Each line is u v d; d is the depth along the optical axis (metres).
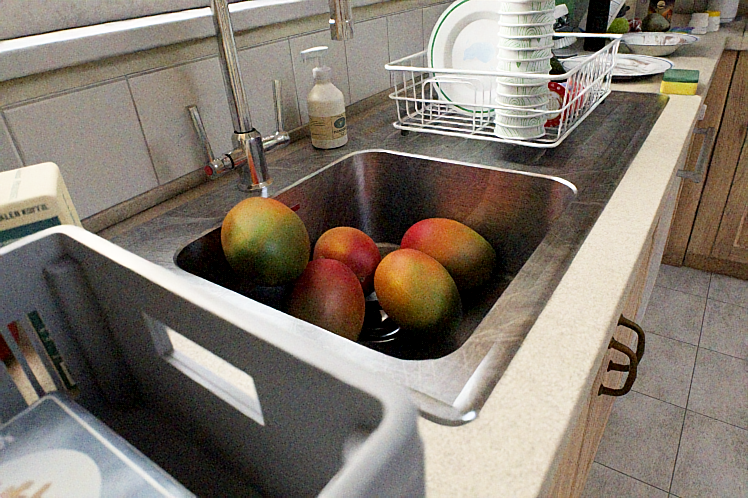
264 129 0.832
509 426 0.330
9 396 0.297
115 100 0.616
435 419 0.337
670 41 1.367
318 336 0.421
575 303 0.437
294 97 0.872
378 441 0.150
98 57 0.577
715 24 1.602
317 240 0.781
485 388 0.355
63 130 0.574
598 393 0.783
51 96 0.555
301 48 0.858
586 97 0.835
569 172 0.681
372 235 0.883
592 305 0.433
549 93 0.775
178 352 0.286
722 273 1.937
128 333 0.302
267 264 0.534
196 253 0.601
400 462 0.150
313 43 0.879
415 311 0.609
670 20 1.713
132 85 0.630
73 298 0.300
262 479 0.273
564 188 0.660
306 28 0.867
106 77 0.608
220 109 0.750
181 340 0.433
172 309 0.239
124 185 0.653
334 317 0.577
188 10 0.796
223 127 0.763
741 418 1.357
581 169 0.703
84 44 0.560
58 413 0.272
